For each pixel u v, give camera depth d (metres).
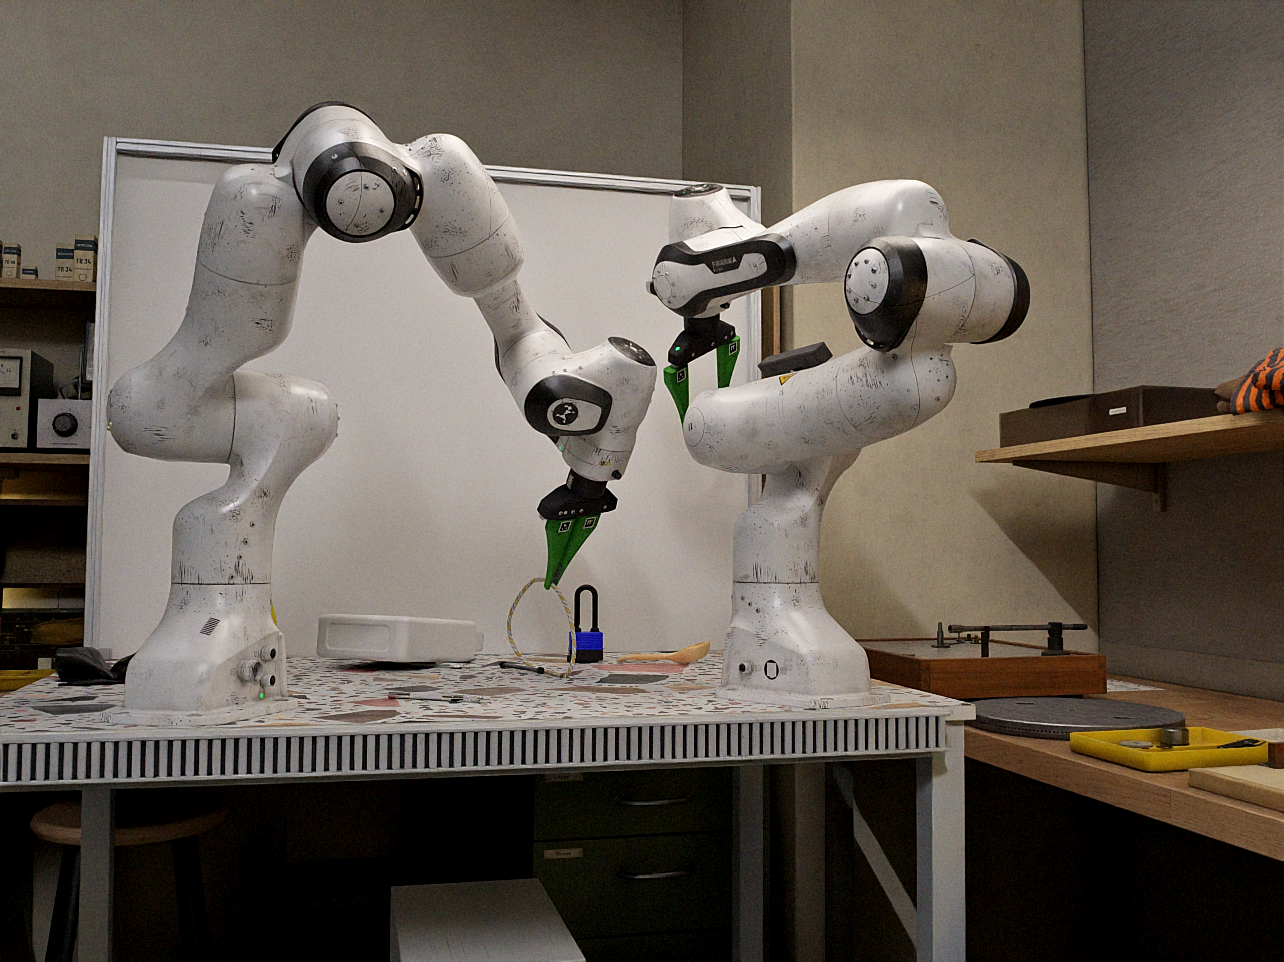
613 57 3.009
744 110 2.559
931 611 2.282
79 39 2.699
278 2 2.815
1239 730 1.580
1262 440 1.723
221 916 2.651
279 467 1.362
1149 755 1.283
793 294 2.259
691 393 2.156
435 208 1.284
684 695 1.490
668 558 2.125
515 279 1.494
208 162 1.980
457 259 1.325
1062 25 2.442
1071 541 2.366
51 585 2.559
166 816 2.115
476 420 2.060
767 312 2.329
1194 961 2.076
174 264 1.957
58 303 2.561
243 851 2.672
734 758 1.299
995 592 2.318
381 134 1.262
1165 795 1.209
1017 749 1.480
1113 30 2.362
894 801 2.238
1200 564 2.093
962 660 1.798
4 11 2.663
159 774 1.160
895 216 1.299
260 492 1.347
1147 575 2.232
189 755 1.167
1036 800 2.310
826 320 2.268
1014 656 1.880
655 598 2.115
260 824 2.684
